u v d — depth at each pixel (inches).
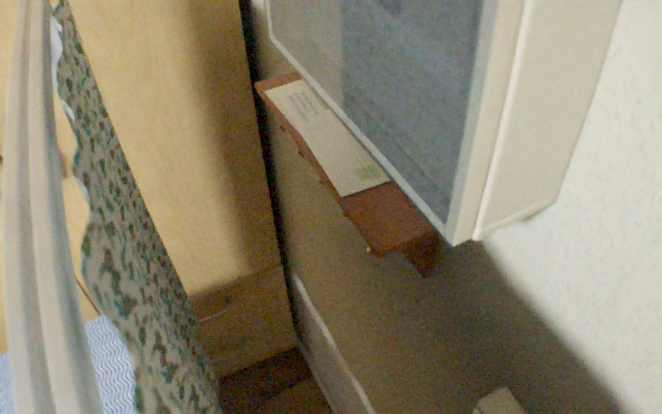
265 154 45.62
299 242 45.65
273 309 57.05
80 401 7.02
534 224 14.54
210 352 57.21
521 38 8.46
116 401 32.33
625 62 9.56
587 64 9.79
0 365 33.98
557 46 8.96
